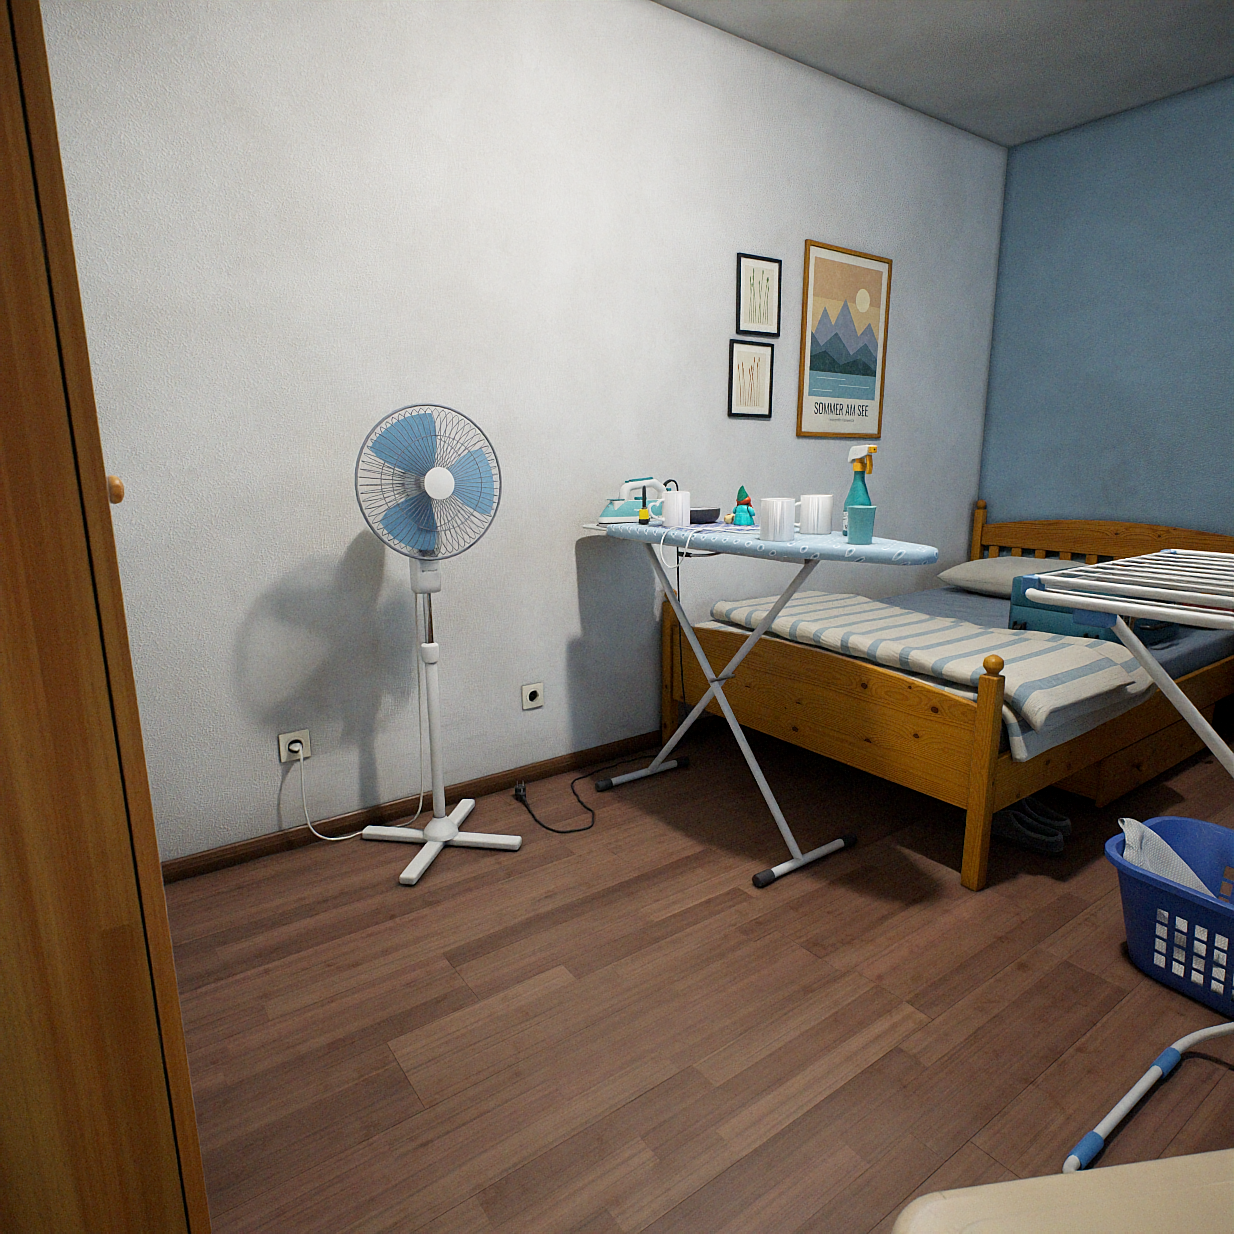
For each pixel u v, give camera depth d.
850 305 3.196
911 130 3.252
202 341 1.888
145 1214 0.663
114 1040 0.627
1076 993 1.595
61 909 0.591
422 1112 1.318
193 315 1.869
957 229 3.540
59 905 0.589
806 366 3.104
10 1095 0.591
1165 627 2.573
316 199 1.984
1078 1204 0.589
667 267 2.646
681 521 2.241
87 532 0.574
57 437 0.543
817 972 1.665
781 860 2.125
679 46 2.534
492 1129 1.284
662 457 2.766
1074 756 2.173
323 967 1.695
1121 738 2.348
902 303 3.399
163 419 1.867
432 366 2.229
